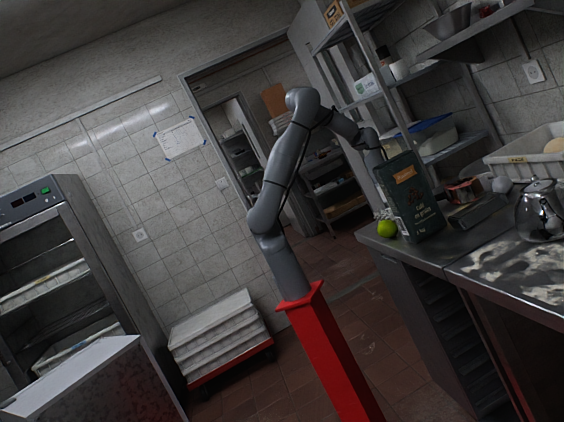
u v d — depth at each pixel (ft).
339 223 20.668
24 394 6.504
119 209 11.521
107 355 6.432
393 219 6.043
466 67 7.056
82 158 11.365
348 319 11.048
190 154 11.853
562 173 4.597
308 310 5.160
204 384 11.325
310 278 15.267
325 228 20.647
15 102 11.089
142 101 11.638
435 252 4.494
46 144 11.213
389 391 7.746
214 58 11.980
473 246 4.218
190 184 11.848
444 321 5.492
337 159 18.509
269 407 8.990
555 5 4.556
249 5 12.158
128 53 11.581
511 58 6.162
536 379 4.279
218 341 10.476
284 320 12.287
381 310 10.699
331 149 20.683
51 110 11.238
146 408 6.432
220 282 11.977
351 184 20.914
